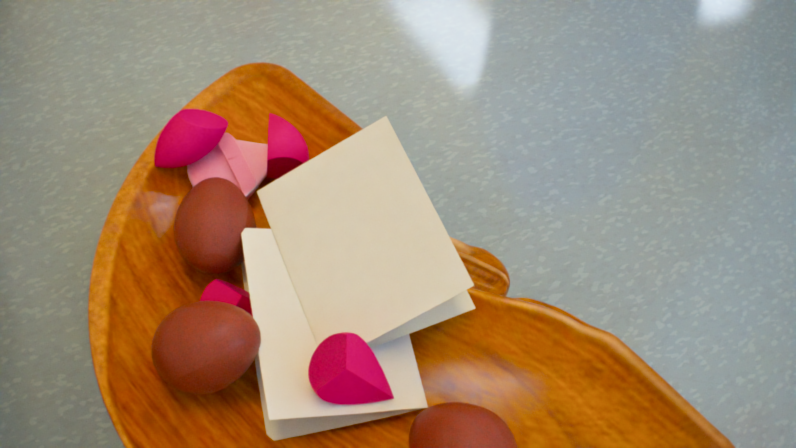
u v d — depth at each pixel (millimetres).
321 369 434
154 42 750
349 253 485
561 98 724
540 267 594
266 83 629
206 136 540
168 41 752
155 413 451
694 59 784
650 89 744
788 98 756
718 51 798
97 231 593
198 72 722
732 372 539
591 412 471
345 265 483
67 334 531
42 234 587
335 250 489
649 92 740
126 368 461
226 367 430
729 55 795
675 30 816
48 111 680
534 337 496
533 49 771
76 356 520
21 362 512
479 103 712
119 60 730
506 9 815
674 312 573
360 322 466
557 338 491
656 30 812
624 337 557
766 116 733
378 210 488
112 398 435
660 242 617
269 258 496
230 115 608
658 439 451
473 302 500
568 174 660
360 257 481
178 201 556
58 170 633
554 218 627
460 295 496
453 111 703
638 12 833
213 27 769
